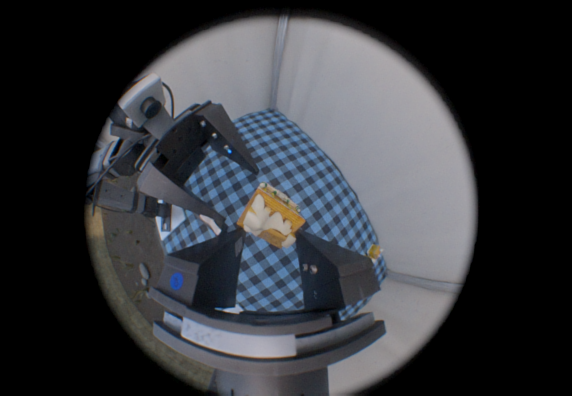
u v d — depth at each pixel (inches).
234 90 11.48
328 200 17.10
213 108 2.44
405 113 3.30
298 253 4.27
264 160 17.02
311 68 6.92
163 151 2.15
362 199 17.16
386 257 15.88
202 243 2.29
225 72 6.82
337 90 7.85
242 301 12.37
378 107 5.69
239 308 11.61
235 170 16.07
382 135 7.84
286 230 3.92
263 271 13.82
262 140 17.87
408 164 6.63
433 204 4.66
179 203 2.72
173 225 12.48
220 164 15.96
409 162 6.36
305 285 3.02
